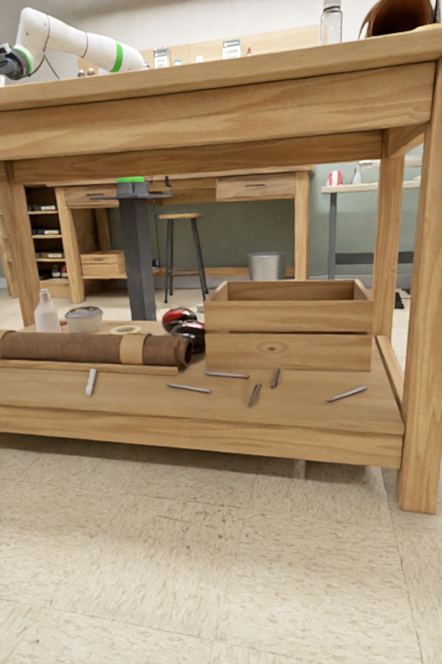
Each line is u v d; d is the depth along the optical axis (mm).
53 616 734
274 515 939
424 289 799
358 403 997
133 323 1800
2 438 1322
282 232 3327
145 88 791
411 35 675
